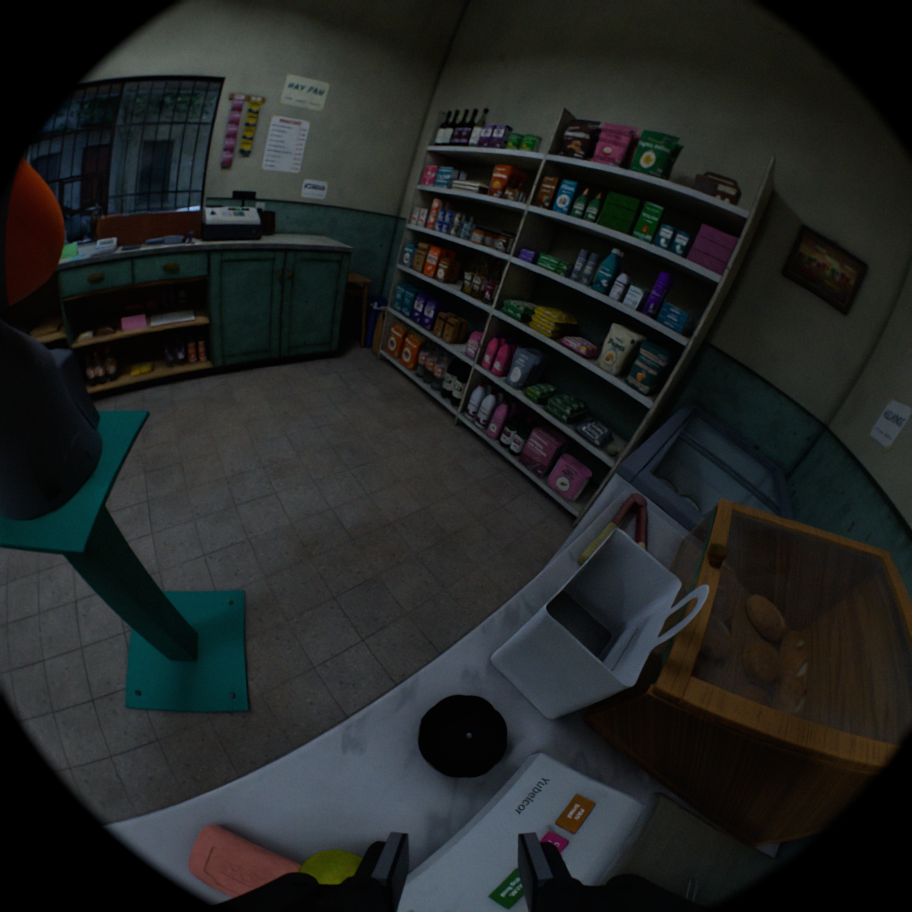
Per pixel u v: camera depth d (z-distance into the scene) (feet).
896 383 1.801
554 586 1.466
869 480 1.790
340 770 0.668
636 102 3.756
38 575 1.953
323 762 0.672
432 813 0.626
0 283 0.380
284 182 6.093
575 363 6.343
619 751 0.872
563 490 6.028
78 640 1.834
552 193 4.605
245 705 2.334
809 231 2.789
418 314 7.654
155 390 5.386
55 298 3.536
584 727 0.944
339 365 8.321
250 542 3.872
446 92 6.262
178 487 4.026
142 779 1.218
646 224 3.810
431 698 0.940
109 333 4.169
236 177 5.245
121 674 1.904
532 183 5.762
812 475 3.131
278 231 6.833
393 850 0.212
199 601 2.960
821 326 3.138
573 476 5.806
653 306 4.138
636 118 3.907
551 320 5.342
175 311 5.557
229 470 4.647
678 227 4.254
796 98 1.893
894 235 1.765
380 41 4.631
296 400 6.618
